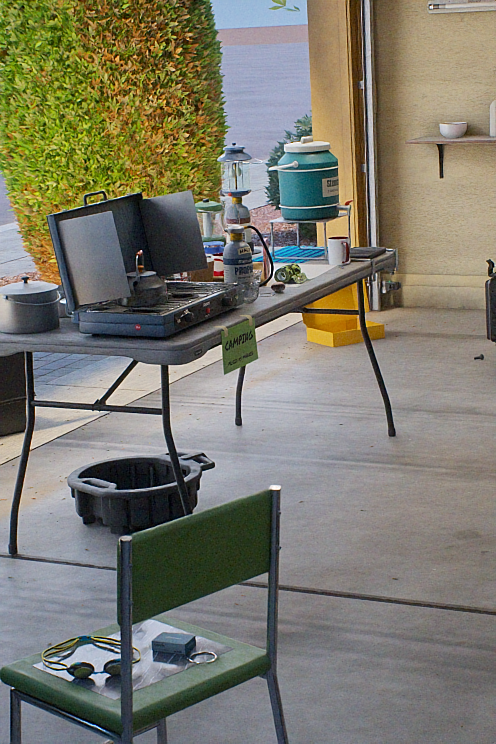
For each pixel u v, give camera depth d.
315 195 6.084
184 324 4.859
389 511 5.454
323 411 6.839
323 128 8.798
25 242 10.363
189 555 2.931
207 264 5.239
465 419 6.584
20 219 10.212
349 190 8.800
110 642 3.224
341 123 8.746
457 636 4.358
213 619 4.575
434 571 4.860
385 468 5.957
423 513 5.413
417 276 9.024
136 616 2.869
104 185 9.781
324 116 8.780
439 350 7.897
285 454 6.216
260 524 3.050
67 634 4.524
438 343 8.057
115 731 2.919
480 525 5.259
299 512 5.496
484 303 8.865
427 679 4.094
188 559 2.931
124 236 5.222
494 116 8.489
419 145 8.863
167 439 4.898
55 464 6.254
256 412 6.885
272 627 3.127
